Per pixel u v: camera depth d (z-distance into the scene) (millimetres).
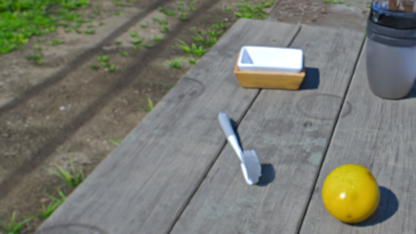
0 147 2266
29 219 1918
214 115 1001
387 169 895
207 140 929
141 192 801
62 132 2404
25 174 2135
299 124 995
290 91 1101
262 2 3998
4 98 2604
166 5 3831
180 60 3092
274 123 991
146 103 2657
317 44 1315
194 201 792
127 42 3254
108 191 797
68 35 3271
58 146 2308
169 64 3035
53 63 2955
